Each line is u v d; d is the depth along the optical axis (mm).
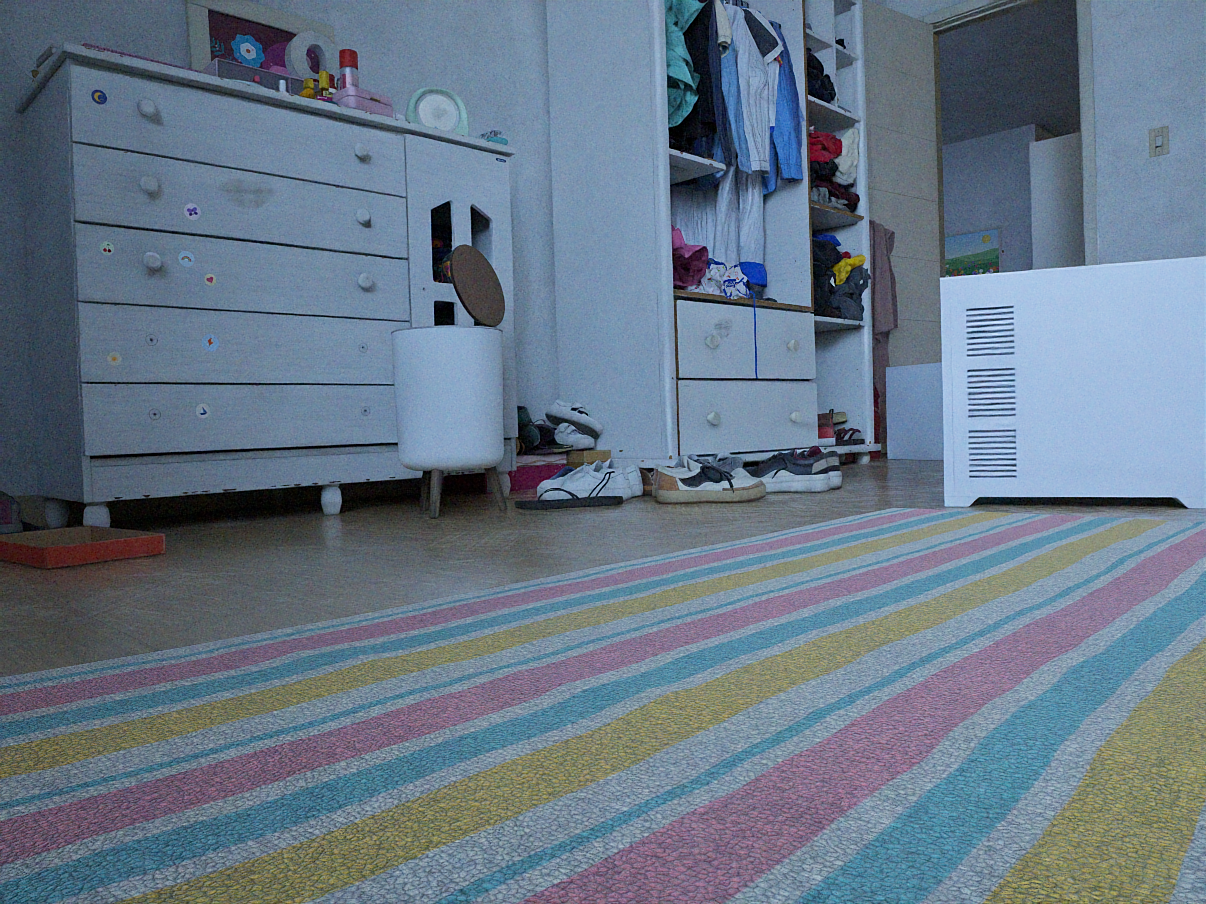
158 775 471
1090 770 435
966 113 7399
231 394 1801
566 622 816
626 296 2696
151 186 1662
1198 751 450
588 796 434
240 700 605
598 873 356
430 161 2130
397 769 474
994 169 7961
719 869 357
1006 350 1697
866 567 1058
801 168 3084
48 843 393
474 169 2221
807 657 673
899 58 4189
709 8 2820
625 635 759
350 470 2008
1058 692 565
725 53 2885
